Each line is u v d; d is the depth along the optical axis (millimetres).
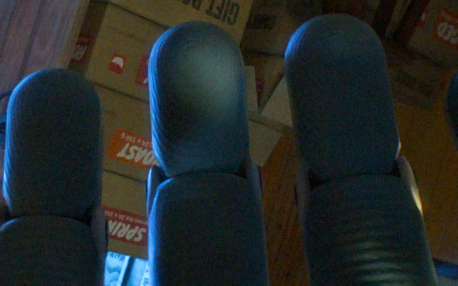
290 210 3481
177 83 126
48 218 119
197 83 125
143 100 2520
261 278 117
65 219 119
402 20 2389
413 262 106
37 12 2251
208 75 125
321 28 118
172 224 120
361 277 105
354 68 115
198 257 116
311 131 117
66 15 2198
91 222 123
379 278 105
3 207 125
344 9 2933
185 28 129
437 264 3244
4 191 125
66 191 121
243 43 2922
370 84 115
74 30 2198
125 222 2545
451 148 3345
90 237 120
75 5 2190
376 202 110
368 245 107
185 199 121
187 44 126
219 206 120
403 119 3562
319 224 112
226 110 125
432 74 3346
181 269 116
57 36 2198
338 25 118
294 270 3527
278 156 3417
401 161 117
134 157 2527
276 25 2814
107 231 125
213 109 125
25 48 2244
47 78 125
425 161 3420
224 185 121
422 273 106
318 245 111
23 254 116
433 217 3318
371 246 107
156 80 128
